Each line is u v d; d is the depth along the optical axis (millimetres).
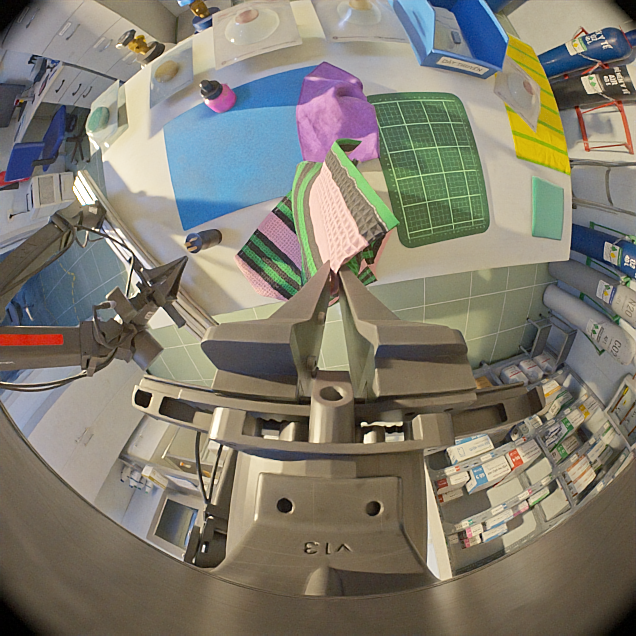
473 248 357
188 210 332
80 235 1089
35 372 595
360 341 74
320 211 147
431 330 52
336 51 189
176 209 332
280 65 206
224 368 65
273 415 54
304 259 181
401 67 198
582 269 783
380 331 52
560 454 697
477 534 559
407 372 51
